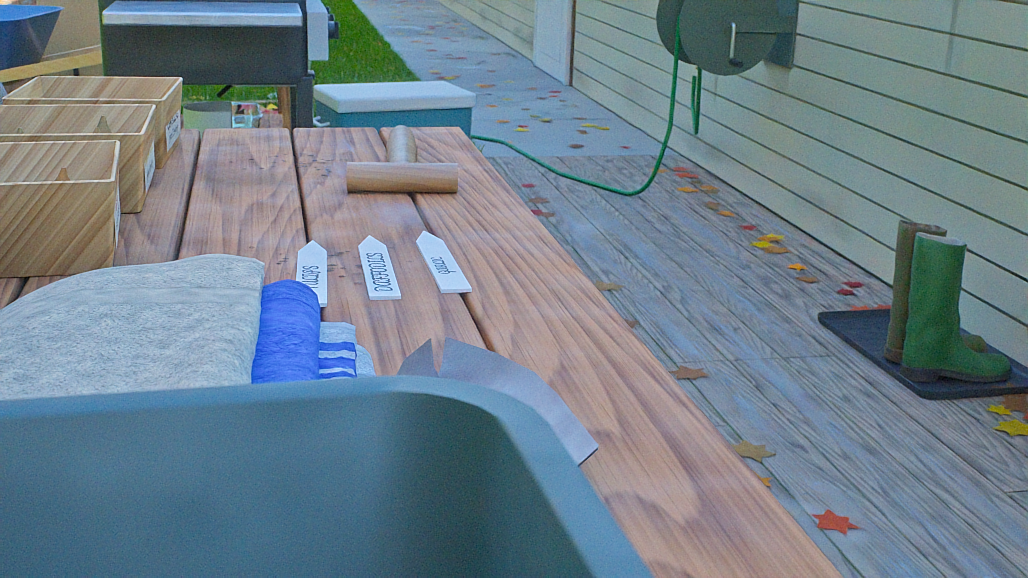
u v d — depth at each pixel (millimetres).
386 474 322
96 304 587
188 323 566
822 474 2663
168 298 599
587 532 250
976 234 3489
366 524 324
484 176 1165
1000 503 2558
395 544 326
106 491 306
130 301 592
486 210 1041
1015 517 2501
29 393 484
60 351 528
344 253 907
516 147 5886
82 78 1248
